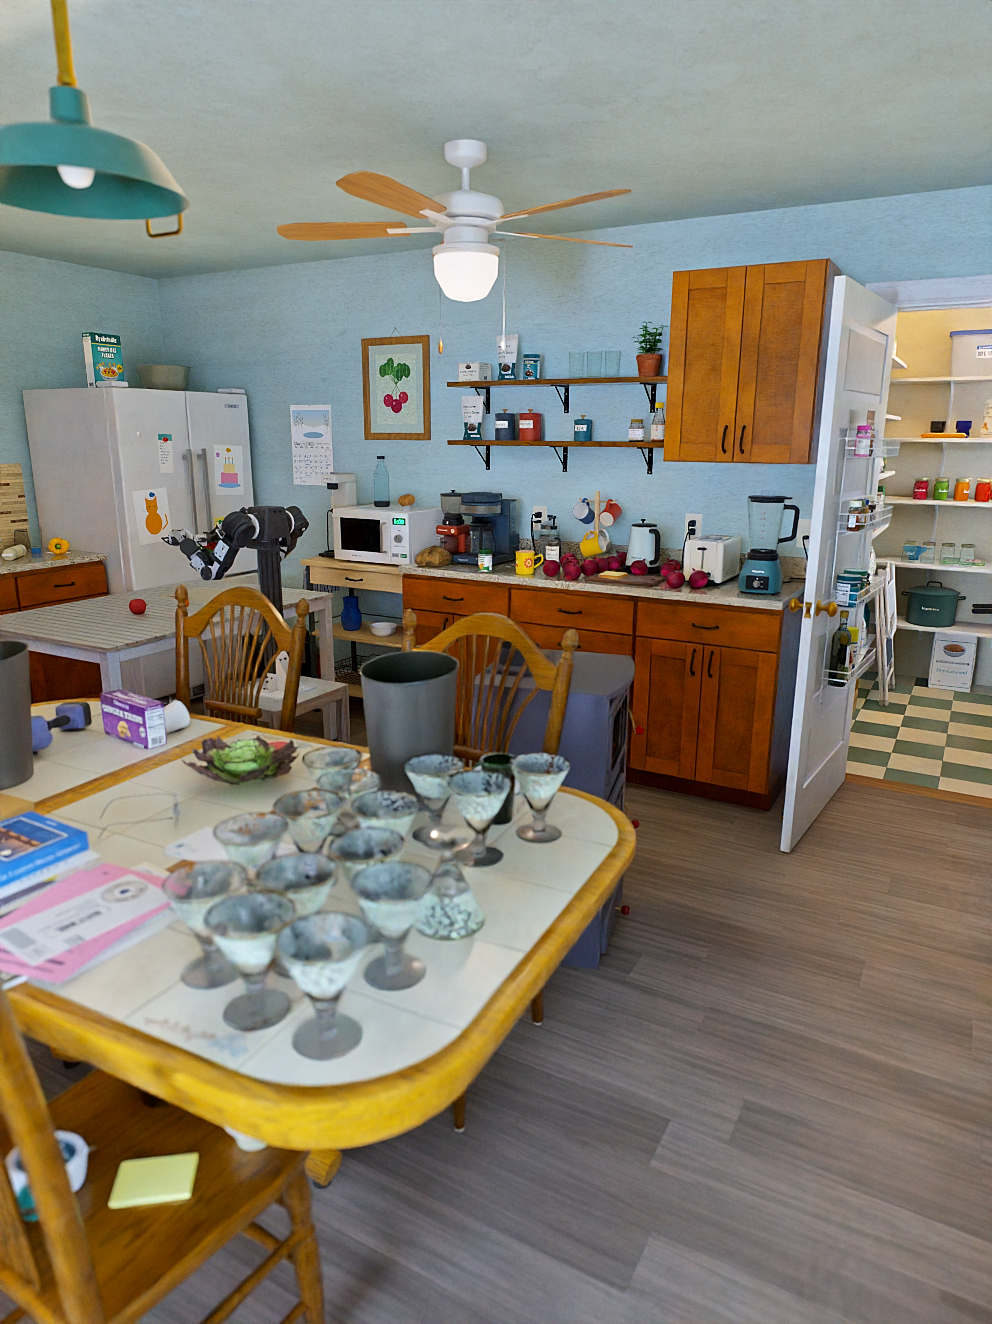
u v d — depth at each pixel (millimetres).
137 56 2171
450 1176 1852
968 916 2866
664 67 2218
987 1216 1764
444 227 2866
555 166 3045
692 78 2286
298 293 4859
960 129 2655
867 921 2833
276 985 1255
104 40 2083
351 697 5197
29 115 2581
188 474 4719
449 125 2645
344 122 2625
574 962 2582
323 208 3634
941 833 3463
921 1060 2204
